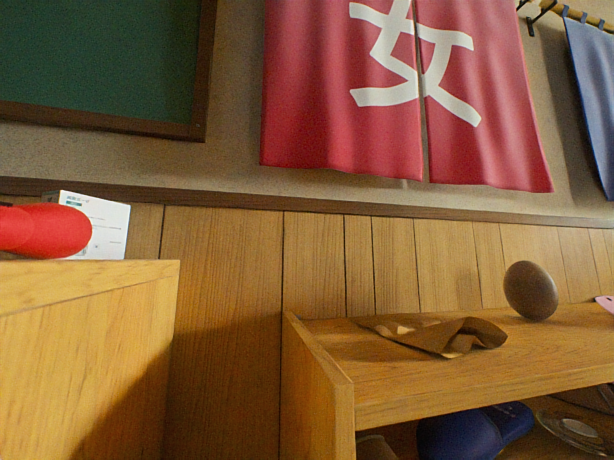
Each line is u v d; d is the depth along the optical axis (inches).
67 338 6.68
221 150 20.05
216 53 21.40
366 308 20.98
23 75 16.87
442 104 24.30
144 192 17.77
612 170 30.11
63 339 6.54
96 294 7.93
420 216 23.75
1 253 15.32
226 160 20.02
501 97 26.48
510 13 29.65
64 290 6.49
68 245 9.30
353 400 7.91
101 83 18.09
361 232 22.09
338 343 13.82
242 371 17.69
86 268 7.35
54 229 8.60
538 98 32.22
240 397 17.38
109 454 9.15
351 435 7.69
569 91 34.34
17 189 15.86
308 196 21.36
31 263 5.48
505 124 25.65
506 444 14.64
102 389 8.49
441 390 8.93
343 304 20.52
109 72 18.37
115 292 9.06
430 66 24.87
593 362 11.42
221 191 19.32
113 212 14.49
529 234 27.54
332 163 19.20
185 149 19.32
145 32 19.60
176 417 16.22
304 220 20.90
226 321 17.98
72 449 7.09
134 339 10.82
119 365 9.60
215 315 17.86
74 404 7.09
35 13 17.74
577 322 18.78
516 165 25.28
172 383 16.48
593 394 18.39
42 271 5.76
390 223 23.07
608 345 13.72
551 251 27.99
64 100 17.27
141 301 11.38
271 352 18.42
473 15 27.78
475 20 27.74
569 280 27.96
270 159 18.70
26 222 7.68
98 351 8.15
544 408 18.55
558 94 33.53
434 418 15.07
